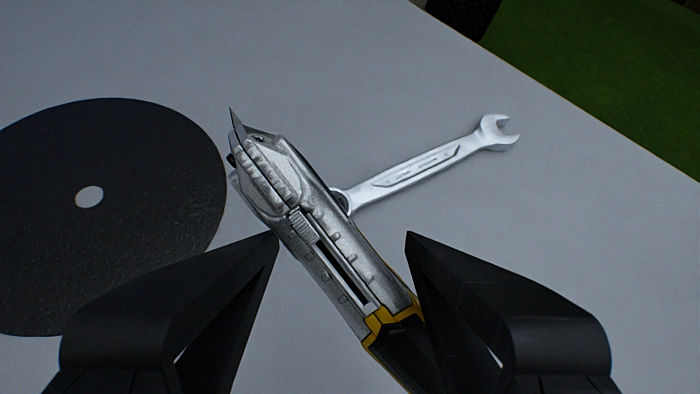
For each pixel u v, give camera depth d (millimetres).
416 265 131
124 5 435
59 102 356
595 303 332
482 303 81
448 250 117
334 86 418
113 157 333
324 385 269
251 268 114
